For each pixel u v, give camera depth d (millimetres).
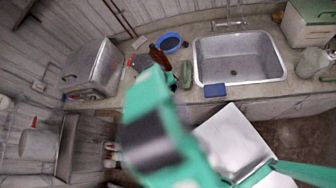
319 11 367
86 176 1229
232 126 551
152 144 116
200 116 1036
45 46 927
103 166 1504
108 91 808
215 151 538
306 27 404
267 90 545
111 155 1379
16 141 660
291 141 1023
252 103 703
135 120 138
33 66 831
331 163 762
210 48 874
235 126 546
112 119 1769
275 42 608
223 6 747
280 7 625
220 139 550
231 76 846
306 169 184
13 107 610
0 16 547
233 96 601
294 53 542
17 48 693
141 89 211
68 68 826
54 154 742
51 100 992
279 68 577
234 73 844
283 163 287
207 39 804
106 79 784
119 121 1757
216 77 884
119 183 1518
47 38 939
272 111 844
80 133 1270
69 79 754
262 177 362
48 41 949
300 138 990
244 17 658
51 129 961
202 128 599
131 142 122
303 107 728
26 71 772
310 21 373
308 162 872
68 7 750
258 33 682
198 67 784
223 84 606
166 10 831
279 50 584
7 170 559
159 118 122
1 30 568
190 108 846
